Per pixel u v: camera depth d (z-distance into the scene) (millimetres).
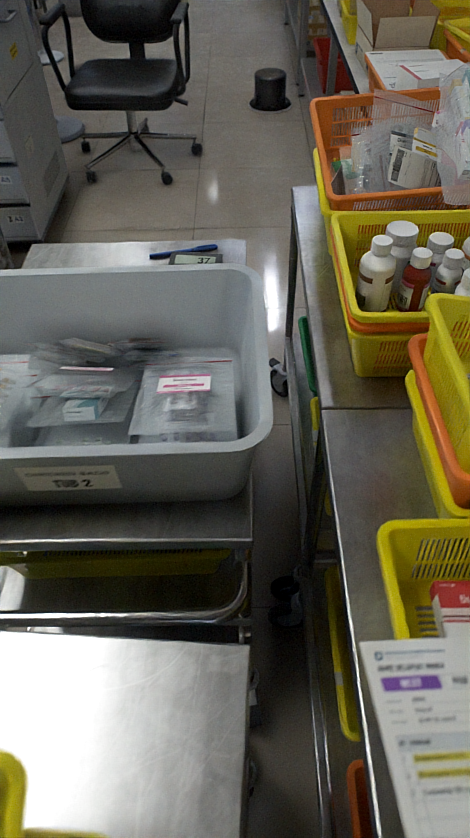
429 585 641
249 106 3559
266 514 1595
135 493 745
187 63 2823
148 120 3458
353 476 747
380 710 458
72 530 748
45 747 545
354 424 807
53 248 1203
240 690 575
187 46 2792
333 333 1001
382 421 810
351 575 655
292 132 3298
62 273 879
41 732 554
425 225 1005
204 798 515
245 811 881
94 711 565
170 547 748
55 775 530
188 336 956
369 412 822
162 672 589
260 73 3442
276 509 1606
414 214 989
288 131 3308
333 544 1228
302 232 1224
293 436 1432
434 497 709
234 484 740
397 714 456
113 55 4292
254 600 1430
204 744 544
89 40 4553
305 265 1141
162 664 594
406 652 496
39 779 528
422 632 606
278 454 1736
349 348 974
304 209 1288
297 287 2299
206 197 2809
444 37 1774
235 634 1173
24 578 985
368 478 745
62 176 2729
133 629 1185
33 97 2362
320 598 1148
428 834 395
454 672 484
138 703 569
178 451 641
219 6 5146
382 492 730
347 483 740
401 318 802
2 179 2218
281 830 1117
